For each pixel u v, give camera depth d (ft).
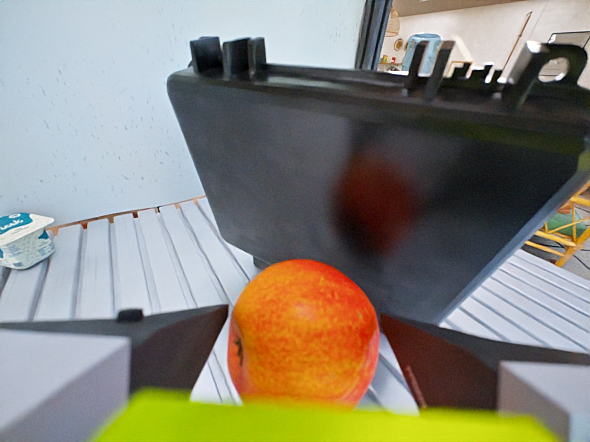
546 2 13.940
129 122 1.145
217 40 0.439
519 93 0.231
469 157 0.264
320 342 0.249
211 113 0.440
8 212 1.037
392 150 0.304
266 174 0.465
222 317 0.311
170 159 1.335
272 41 1.371
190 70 0.447
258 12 1.255
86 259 0.999
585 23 13.071
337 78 0.354
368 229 0.412
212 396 0.619
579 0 13.031
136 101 1.120
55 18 0.875
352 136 0.321
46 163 1.045
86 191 1.188
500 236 0.300
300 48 1.473
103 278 0.920
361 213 0.398
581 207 7.842
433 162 0.287
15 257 0.875
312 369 0.243
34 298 0.835
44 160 1.037
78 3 0.886
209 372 0.668
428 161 0.289
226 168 0.524
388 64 22.608
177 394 0.201
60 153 1.060
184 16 1.088
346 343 0.259
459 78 0.288
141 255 1.089
